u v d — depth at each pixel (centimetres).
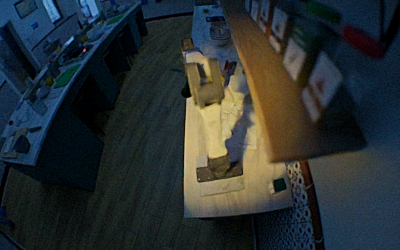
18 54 199.5
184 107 211.3
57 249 109.1
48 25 238.3
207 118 48.9
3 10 92.3
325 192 41.5
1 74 137.5
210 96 45.1
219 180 68.7
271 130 28.9
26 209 129.4
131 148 182.3
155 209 144.6
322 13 20.3
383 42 16.8
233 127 84.0
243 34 49.6
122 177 163.0
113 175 164.2
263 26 46.1
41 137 88.0
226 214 61.9
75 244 117.2
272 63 40.0
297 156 26.0
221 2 74.1
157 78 247.7
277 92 34.0
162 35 337.4
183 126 195.4
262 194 65.3
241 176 69.1
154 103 218.4
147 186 157.5
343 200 32.6
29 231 112.5
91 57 155.3
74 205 142.5
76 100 145.9
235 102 93.4
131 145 184.5
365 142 25.9
